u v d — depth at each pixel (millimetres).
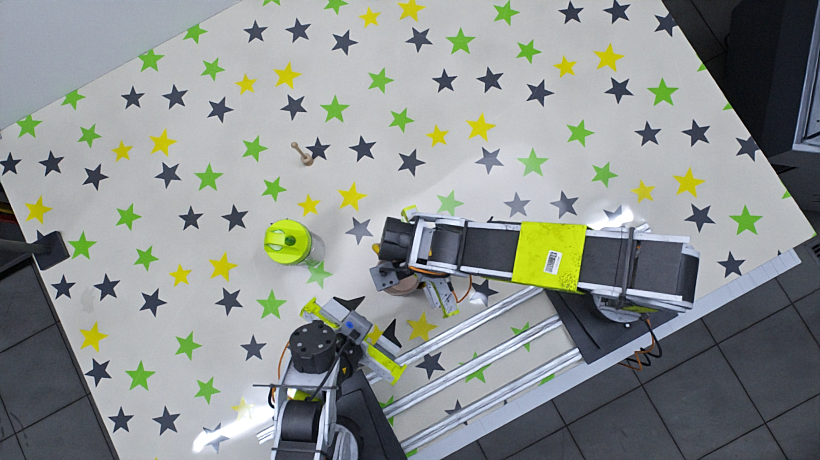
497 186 972
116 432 958
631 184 958
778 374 1728
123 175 1019
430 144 990
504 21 1011
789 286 1760
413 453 923
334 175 993
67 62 971
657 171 958
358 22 1029
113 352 977
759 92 1532
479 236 600
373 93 1009
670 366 1751
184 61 1041
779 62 1175
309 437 635
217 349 966
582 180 964
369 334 953
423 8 1024
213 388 958
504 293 947
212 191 1004
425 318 950
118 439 957
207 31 1045
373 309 958
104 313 987
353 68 1017
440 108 997
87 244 1006
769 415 1714
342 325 708
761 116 1502
